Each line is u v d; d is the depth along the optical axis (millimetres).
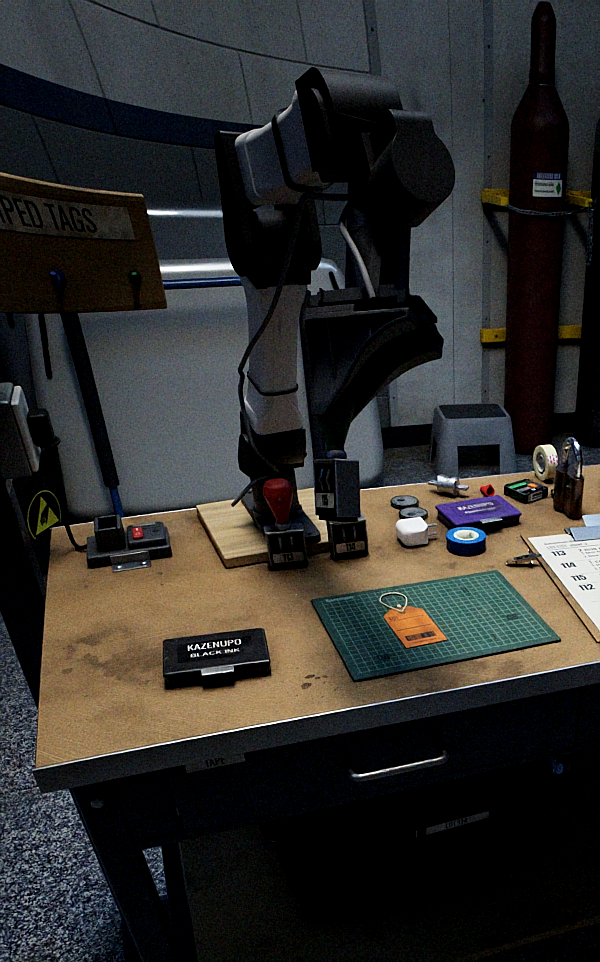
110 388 2676
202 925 1326
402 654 962
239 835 1485
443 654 966
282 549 1099
